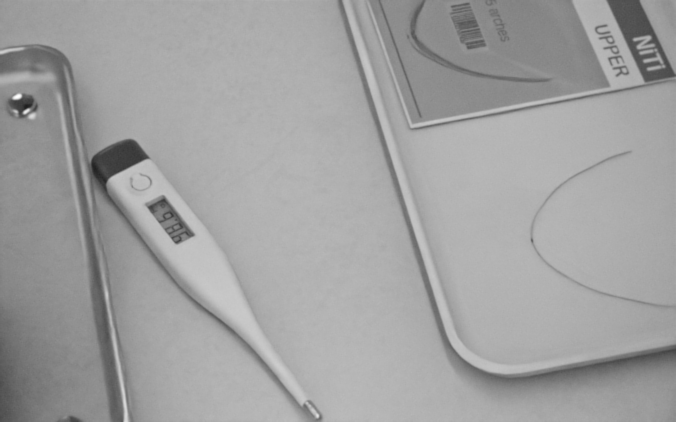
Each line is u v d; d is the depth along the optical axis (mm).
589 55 604
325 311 545
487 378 529
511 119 589
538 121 588
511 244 556
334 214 568
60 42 617
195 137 589
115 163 570
